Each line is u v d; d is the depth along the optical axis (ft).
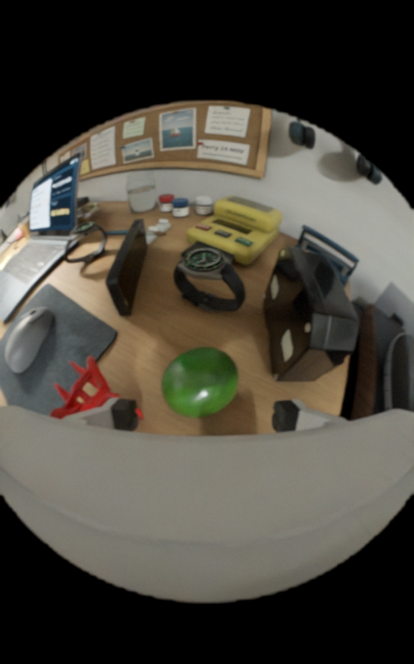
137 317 0.736
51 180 0.660
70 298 0.774
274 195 0.982
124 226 1.109
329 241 0.690
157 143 0.830
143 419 0.562
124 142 0.820
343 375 0.650
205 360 0.466
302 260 0.466
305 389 0.623
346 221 0.844
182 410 0.459
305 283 0.419
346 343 0.394
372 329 0.852
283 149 0.643
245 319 0.747
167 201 1.115
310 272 0.443
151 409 0.578
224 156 0.831
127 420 0.302
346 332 0.386
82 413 0.259
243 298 0.651
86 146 0.790
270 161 0.769
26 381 0.571
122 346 0.675
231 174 0.972
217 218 0.969
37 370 0.598
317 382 0.635
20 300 0.760
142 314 0.743
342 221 0.864
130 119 0.515
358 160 0.335
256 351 0.684
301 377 0.553
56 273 0.888
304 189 0.835
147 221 1.133
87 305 0.764
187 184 1.166
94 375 0.401
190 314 0.749
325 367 0.486
